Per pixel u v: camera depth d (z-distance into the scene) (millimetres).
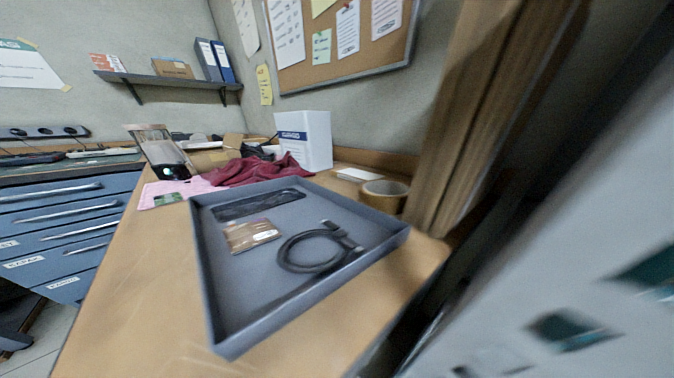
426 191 216
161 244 230
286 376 109
